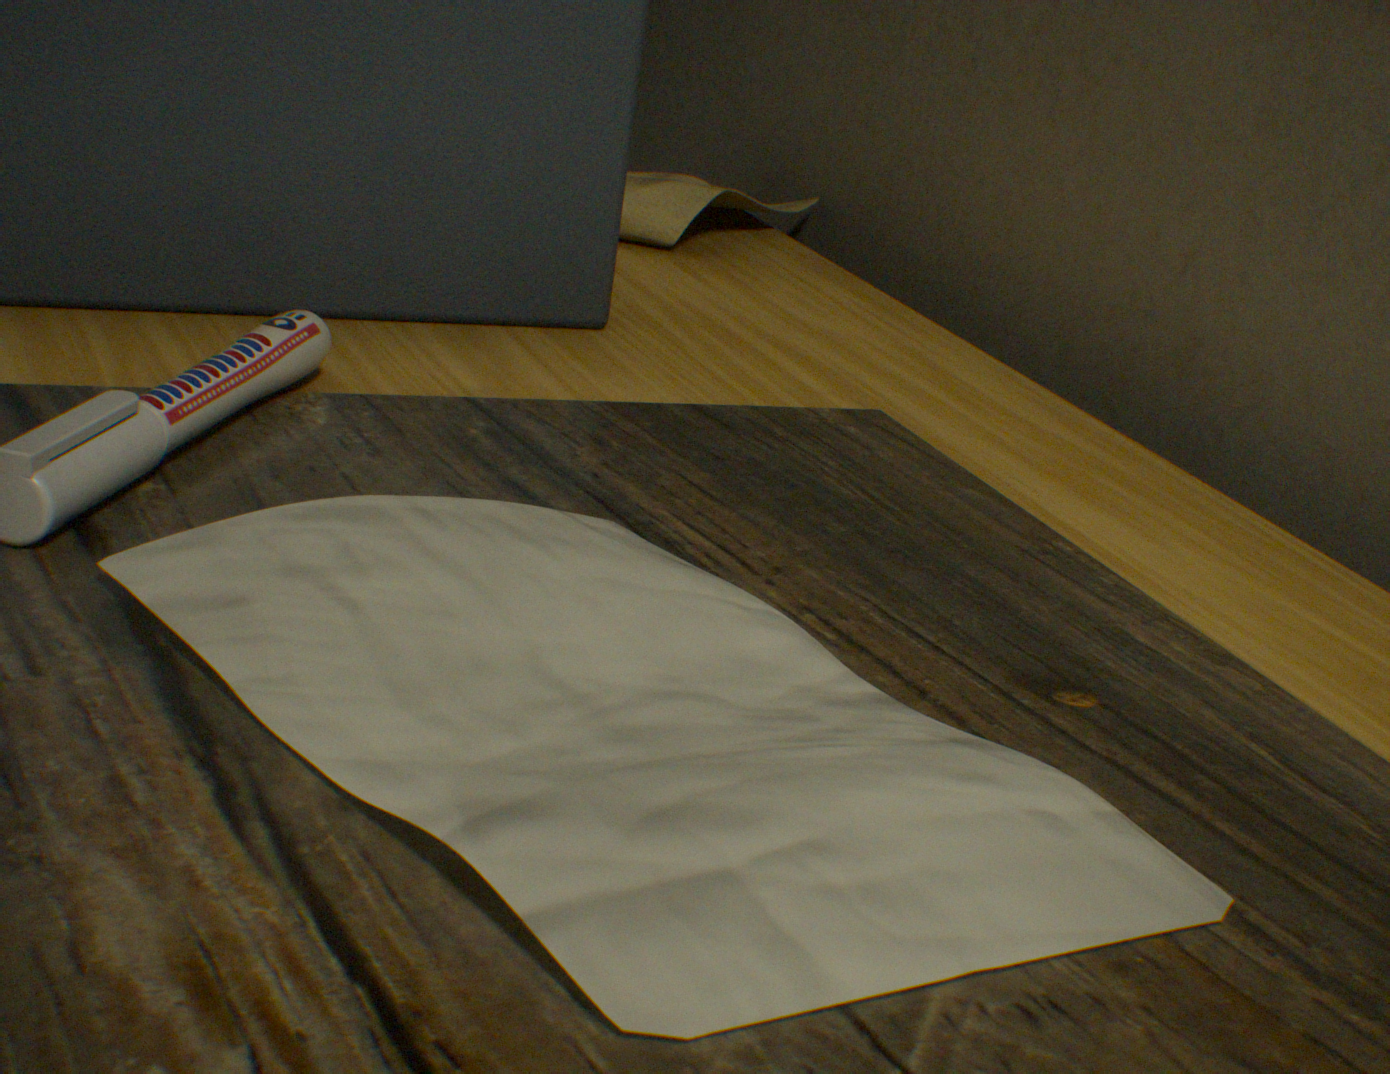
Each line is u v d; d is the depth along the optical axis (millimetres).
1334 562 509
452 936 304
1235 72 582
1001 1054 294
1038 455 557
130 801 327
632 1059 282
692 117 892
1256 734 406
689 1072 281
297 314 527
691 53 893
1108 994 312
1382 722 422
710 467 510
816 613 434
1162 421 610
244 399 491
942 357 635
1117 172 630
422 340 582
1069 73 652
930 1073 288
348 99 572
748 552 461
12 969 282
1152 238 615
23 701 353
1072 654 431
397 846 325
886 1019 299
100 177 558
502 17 578
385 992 289
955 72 710
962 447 555
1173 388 606
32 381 508
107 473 428
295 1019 280
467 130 584
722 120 866
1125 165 626
